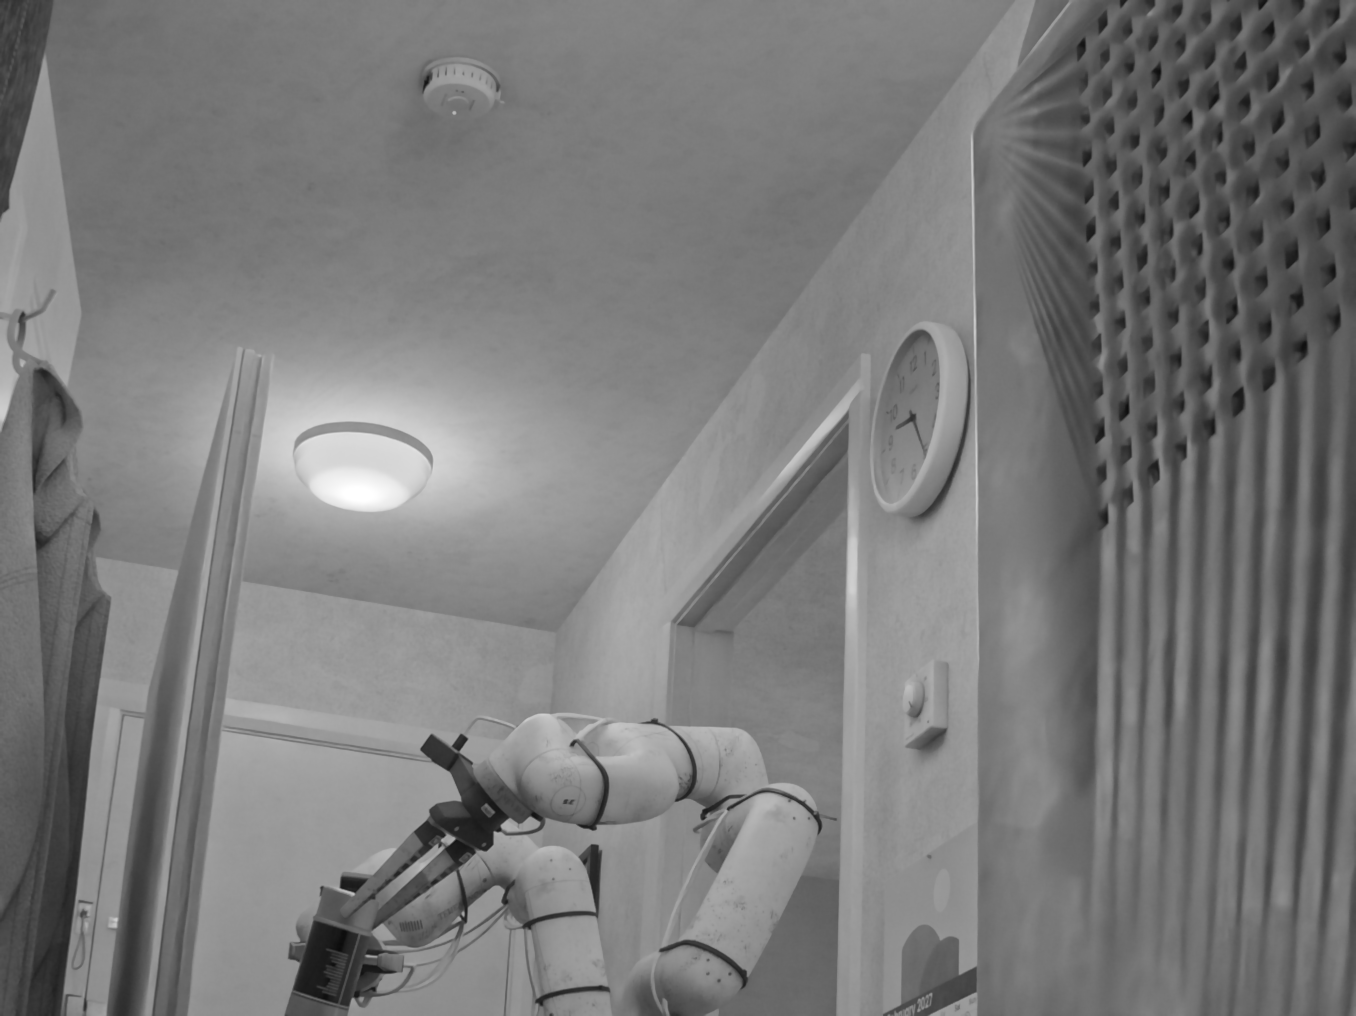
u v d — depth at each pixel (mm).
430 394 3813
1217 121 441
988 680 508
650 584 4070
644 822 3835
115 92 3008
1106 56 504
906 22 2818
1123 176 481
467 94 2934
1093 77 505
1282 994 364
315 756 4515
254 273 3456
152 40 2895
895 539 2872
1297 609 382
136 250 3399
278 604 4613
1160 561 435
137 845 2461
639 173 3167
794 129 3051
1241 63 437
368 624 4662
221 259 3419
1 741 2028
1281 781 377
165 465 4107
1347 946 348
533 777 2248
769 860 2244
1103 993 427
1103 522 467
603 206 3251
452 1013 4403
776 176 3161
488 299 3510
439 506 4230
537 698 4724
